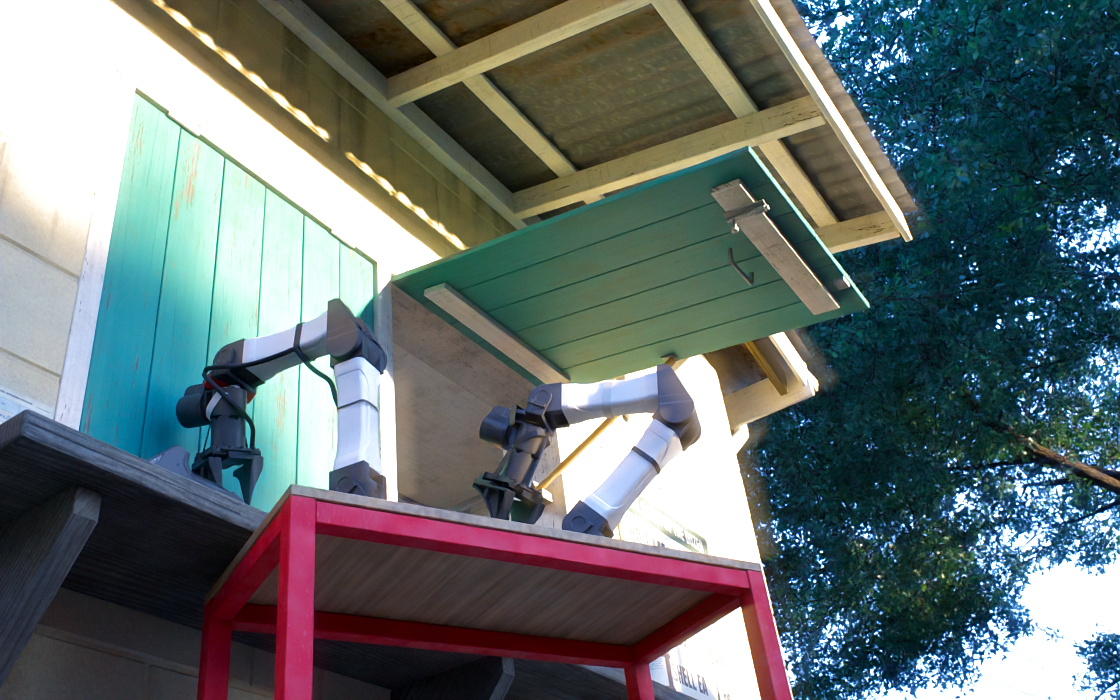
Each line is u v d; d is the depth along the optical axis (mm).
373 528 1406
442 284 2748
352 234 2680
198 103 2357
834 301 2732
